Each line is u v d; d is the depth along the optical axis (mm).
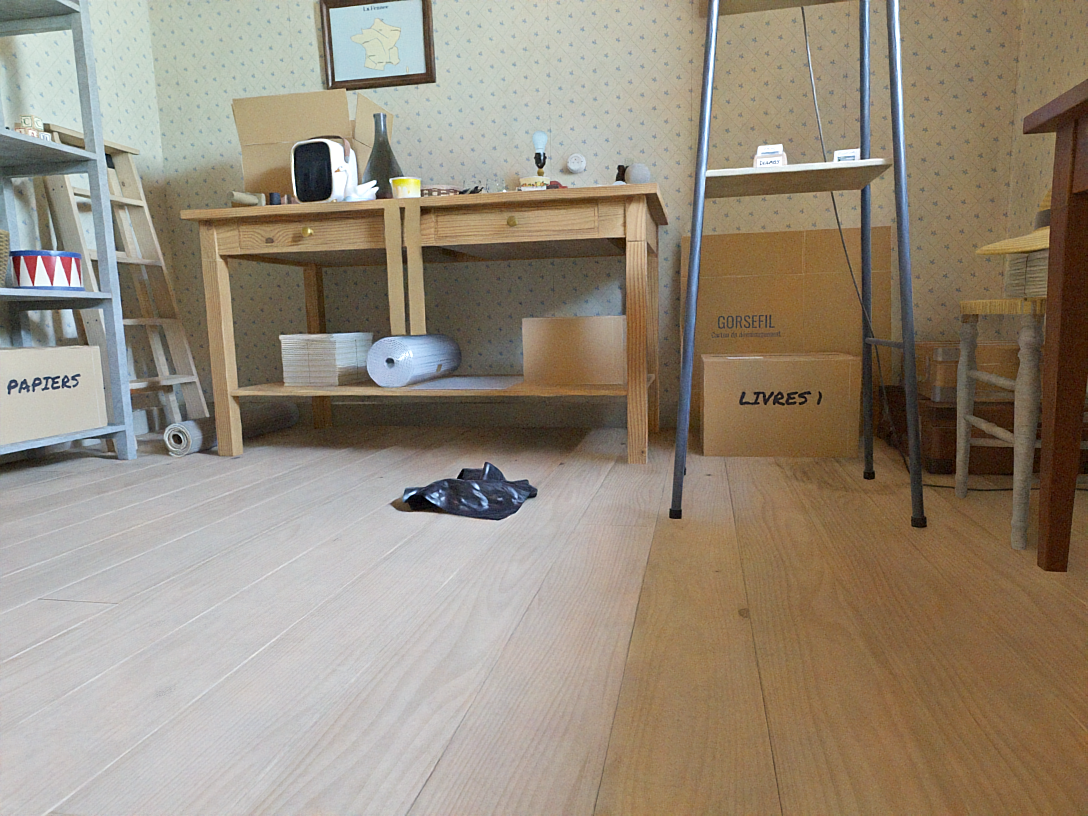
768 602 1118
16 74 2520
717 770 711
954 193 2575
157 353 2922
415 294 2225
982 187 2555
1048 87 2282
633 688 869
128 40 3002
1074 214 1141
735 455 2266
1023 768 708
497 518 1613
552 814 654
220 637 1042
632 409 2172
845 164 1497
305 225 2312
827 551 1351
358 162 2538
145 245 2884
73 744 786
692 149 2732
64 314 2703
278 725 809
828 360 2182
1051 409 1196
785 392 2215
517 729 789
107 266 2368
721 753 738
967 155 2552
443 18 2856
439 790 690
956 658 930
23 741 795
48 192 2557
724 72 2674
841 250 2630
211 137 3123
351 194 2249
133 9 3029
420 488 1770
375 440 2747
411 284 2223
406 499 1713
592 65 2765
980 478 1907
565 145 2825
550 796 678
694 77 2698
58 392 2232
